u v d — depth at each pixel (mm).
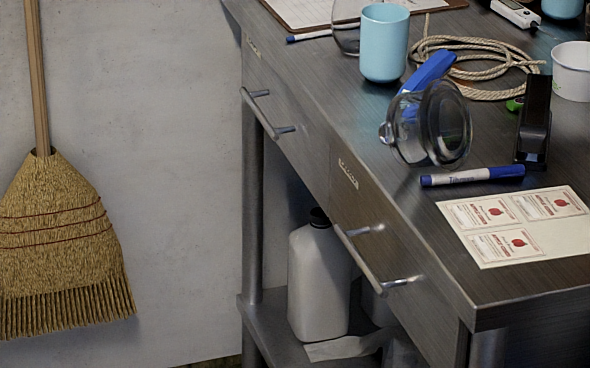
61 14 2306
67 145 2434
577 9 2173
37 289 2471
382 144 1840
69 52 2345
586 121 1905
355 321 2588
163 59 2411
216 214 2614
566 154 1825
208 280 2686
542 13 2219
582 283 1569
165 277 2648
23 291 2464
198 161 2541
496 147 1838
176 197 2565
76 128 2423
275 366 2469
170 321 2705
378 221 1829
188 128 2498
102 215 2445
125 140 2468
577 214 1692
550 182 1762
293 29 2143
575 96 1951
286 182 2630
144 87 2427
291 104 2112
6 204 2371
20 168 2364
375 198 1769
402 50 1961
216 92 2480
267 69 2204
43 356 2647
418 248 1655
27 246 2412
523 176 1773
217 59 2447
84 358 2681
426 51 2066
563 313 1575
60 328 2529
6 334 2501
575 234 1655
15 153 2408
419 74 1897
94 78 2386
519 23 2163
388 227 1797
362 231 1864
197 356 2772
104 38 2354
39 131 2326
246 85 2336
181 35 2399
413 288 1746
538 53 2090
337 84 1990
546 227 1667
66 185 2381
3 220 2384
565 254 1617
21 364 2639
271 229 2674
